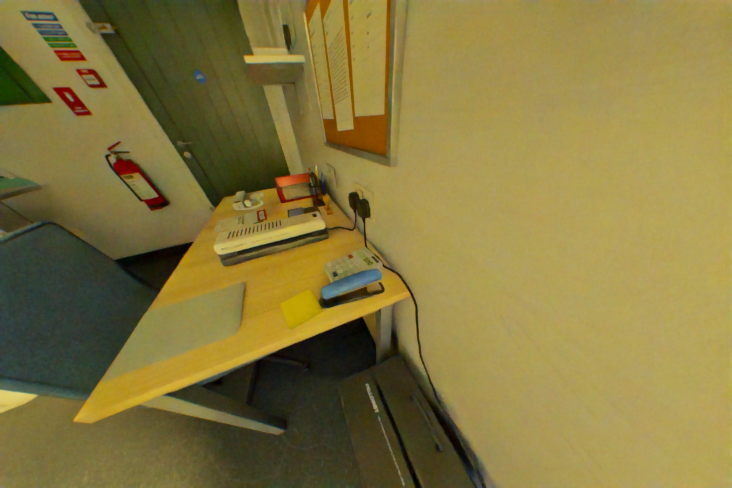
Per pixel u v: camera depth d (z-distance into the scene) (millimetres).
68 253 502
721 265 94
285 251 574
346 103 431
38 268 437
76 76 1182
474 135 190
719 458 112
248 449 743
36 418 891
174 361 321
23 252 426
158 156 1535
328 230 661
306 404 847
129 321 574
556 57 124
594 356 154
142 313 621
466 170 210
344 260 485
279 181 1150
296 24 637
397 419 430
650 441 138
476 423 351
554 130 135
